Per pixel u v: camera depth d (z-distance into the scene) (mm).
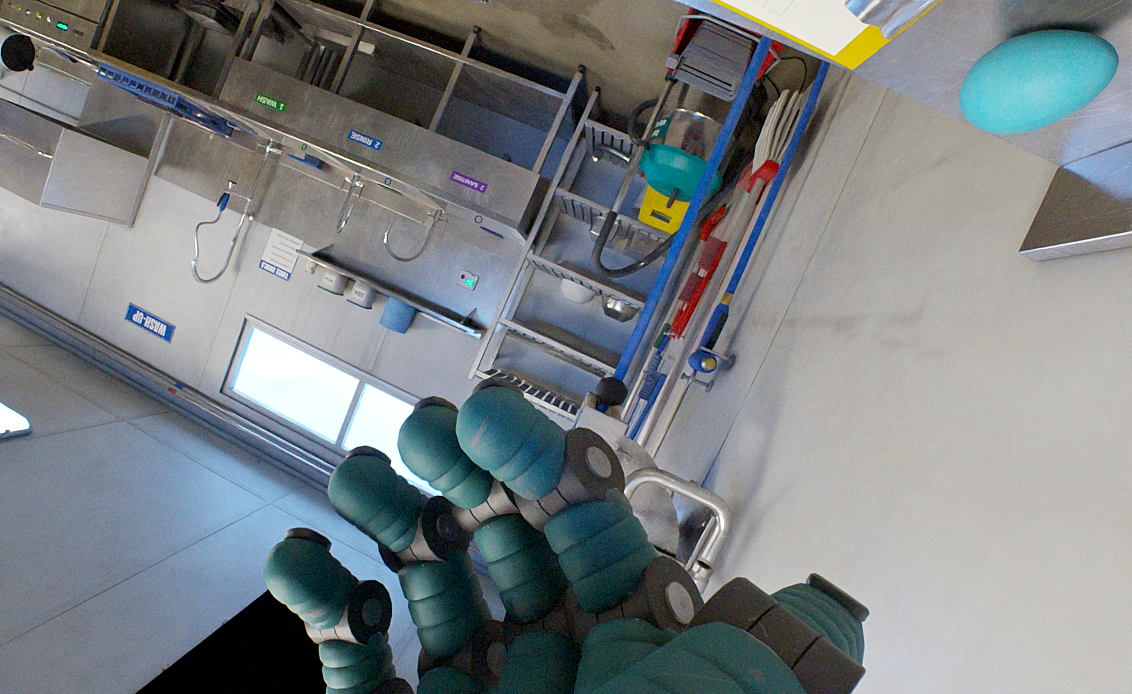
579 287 2918
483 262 3318
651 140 2031
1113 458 278
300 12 2786
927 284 545
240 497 3027
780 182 1241
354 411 3536
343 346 3477
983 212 496
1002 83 285
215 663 1818
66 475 2491
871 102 981
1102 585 256
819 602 69
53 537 2098
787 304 979
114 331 3704
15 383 3020
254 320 3544
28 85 3669
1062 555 284
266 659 1939
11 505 2146
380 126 2619
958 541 362
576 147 3201
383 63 3100
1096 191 343
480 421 80
